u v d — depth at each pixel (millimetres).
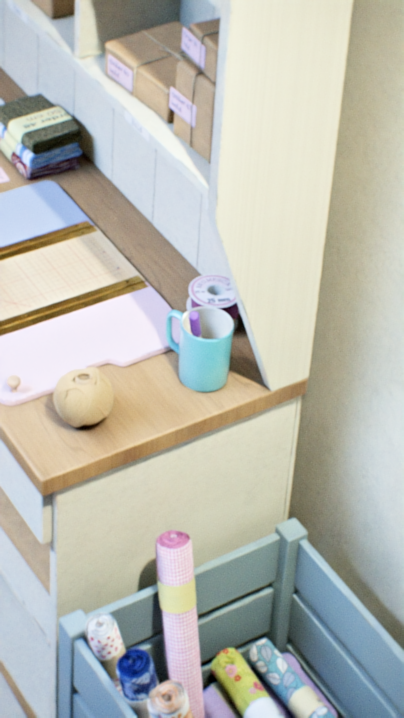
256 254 2241
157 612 2467
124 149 2757
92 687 2338
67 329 2485
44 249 2645
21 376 2390
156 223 2726
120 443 2305
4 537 2645
